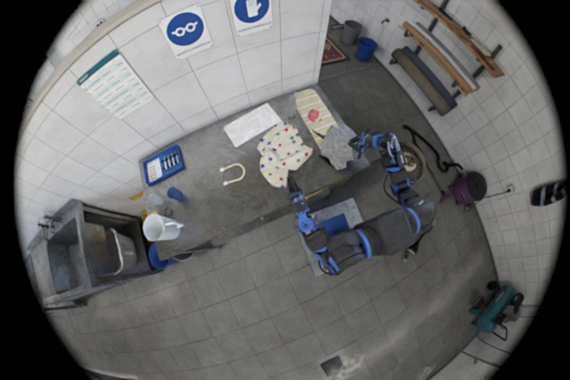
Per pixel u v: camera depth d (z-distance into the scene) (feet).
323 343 4.707
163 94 2.250
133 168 3.215
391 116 6.840
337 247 1.766
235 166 3.102
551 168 2.140
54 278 2.281
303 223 2.352
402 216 1.718
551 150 2.013
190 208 2.901
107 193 3.331
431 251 5.448
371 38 7.365
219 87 2.674
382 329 4.787
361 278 5.262
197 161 3.122
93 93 1.513
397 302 5.022
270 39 2.265
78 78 1.200
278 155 3.077
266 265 5.358
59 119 1.348
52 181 1.918
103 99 1.689
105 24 1.040
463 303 4.845
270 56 2.550
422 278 5.208
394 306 4.989
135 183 3.661
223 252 5.433
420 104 6.842
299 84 3.422
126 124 2.284
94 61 1.209
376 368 4.375
